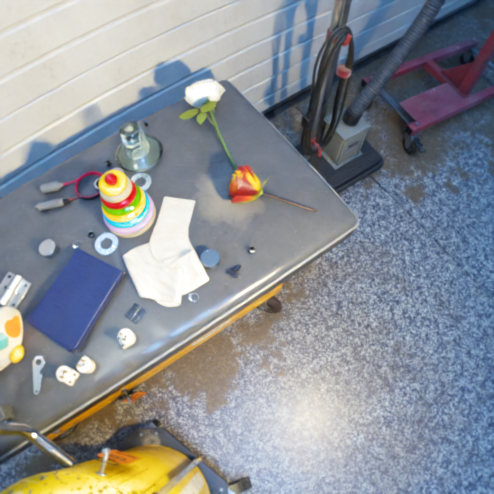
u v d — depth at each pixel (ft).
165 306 2.627
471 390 3.967
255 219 2.900
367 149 5.047
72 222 2.894
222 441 3.796
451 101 5.095
